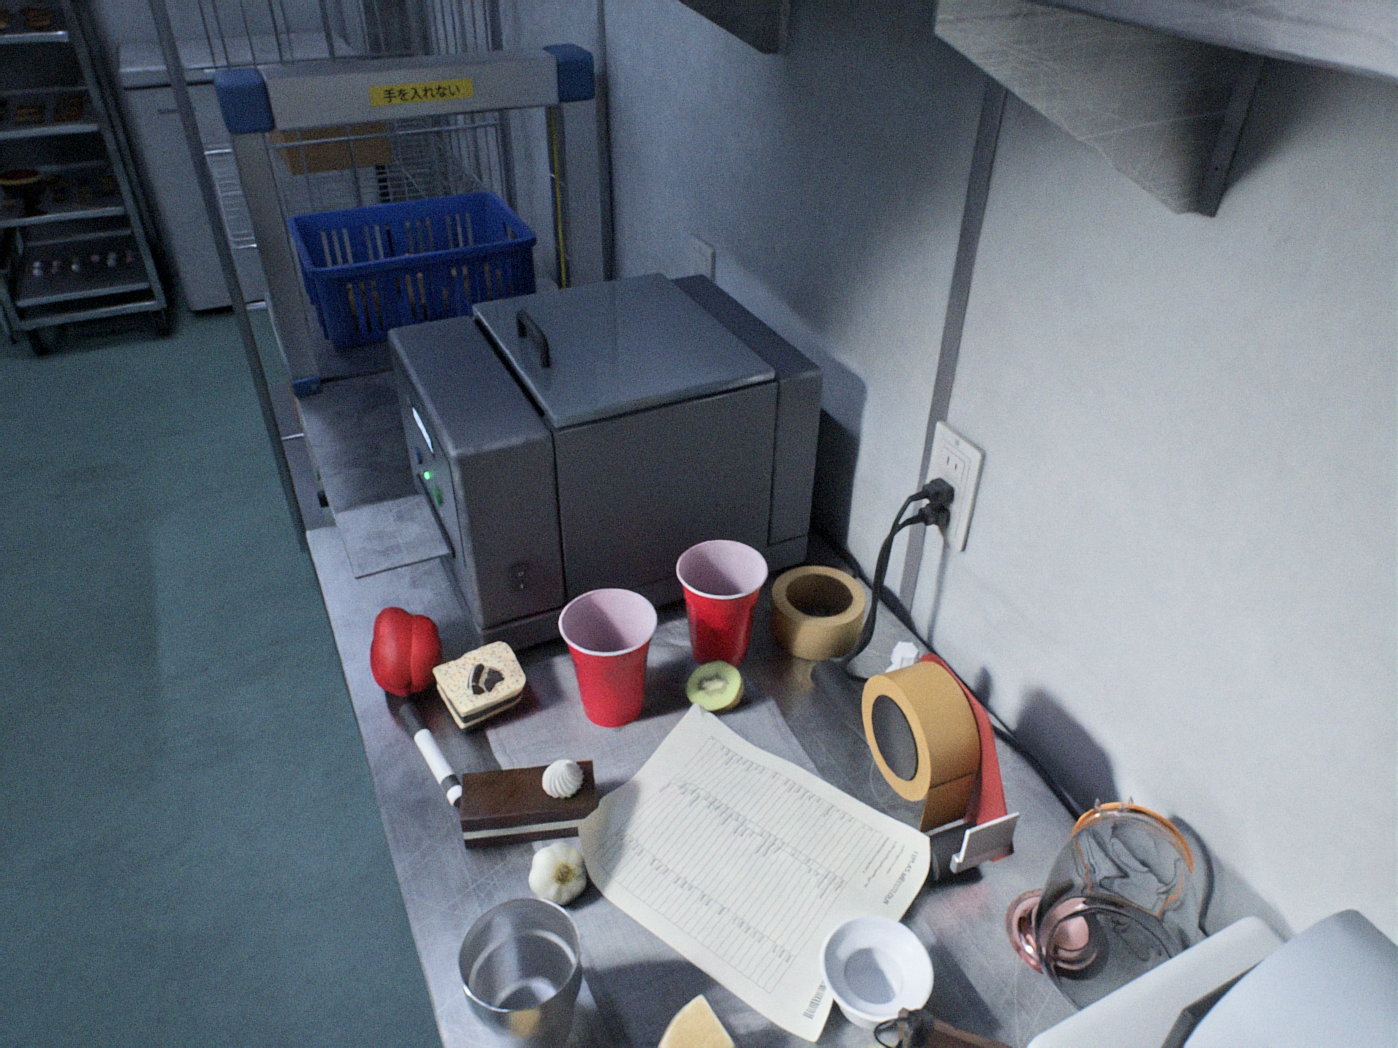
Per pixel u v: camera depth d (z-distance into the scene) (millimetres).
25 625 2258
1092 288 779
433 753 948
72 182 3439
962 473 975
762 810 908
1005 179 836
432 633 1023
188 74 3179
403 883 852
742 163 1238
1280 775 731
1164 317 725
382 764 957
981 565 996
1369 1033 443
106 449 2874
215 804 1863
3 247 3270
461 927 819
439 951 802
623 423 978
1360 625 645
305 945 1636
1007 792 941
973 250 889
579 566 1050
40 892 1708
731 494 1094
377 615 1033
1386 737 648
